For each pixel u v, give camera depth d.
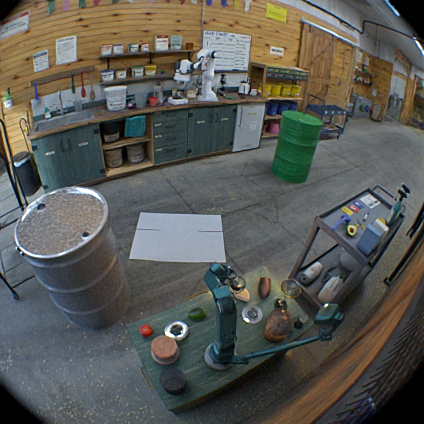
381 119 7.831
